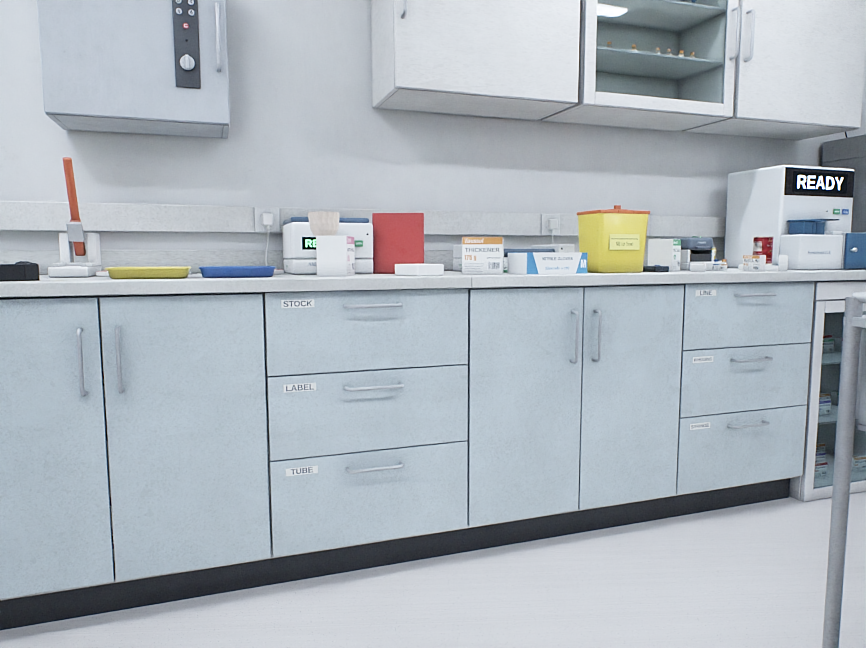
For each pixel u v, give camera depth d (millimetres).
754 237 2538
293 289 1741
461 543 2083
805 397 2448
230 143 2227
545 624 1683
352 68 2340
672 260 2390
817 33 2631
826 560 2032
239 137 2235
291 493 1817
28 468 1588
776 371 2385
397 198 2446
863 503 2494
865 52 2729
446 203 2514
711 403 2296
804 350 2421
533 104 2309
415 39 2075
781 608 1758
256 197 2274
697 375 2262
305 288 1752
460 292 1928
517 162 2598
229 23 2187
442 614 1730
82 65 1823
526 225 2585
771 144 3027
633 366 2166
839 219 2615
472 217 2504
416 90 2115
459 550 2083
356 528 1893
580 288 2066
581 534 2221
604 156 2731
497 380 1999
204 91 1936
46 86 1799
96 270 1953
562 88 2269
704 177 2916
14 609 1664
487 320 1967
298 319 1774
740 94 2532
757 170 2689
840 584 1036
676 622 1692
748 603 1783
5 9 1971
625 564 2007
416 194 2470
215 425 1728
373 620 1702
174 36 1889
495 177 2573
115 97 1859
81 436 1621
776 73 2581
